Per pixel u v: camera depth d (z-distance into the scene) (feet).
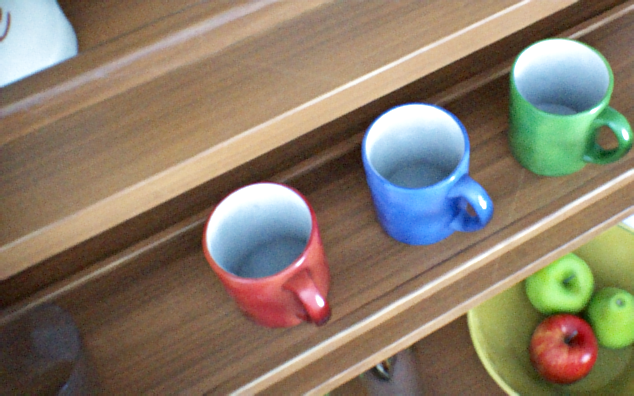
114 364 2.083
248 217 2.097
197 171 1.158
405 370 2.714
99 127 1.171
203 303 2.167
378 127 2.115
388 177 2.329
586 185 2.059
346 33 1.252
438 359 3.252
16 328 2.148
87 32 1.275
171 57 0.975
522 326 3.252
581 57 2.247
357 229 2.272
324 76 1.207
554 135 2.149
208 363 2.075
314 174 2.379
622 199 2.292
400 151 2.273
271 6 0.999
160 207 2.337
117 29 1.276
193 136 1.155
